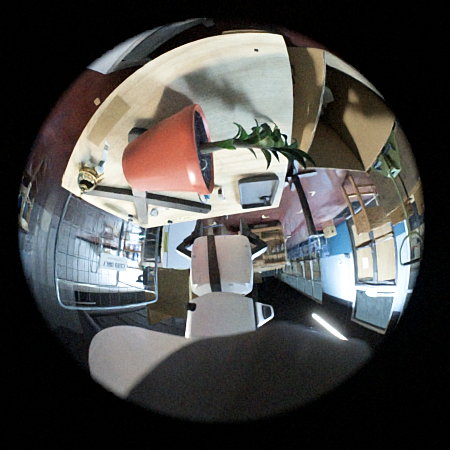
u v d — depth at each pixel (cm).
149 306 322.4
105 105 9.0
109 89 21.5
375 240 140.7
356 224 101.3
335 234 316.1
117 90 7.5
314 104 13.1
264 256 239.0
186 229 140.5
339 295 265.3
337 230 323.9
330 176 110.4
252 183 38.5
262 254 256.1
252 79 10.7
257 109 16.5
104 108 9.5
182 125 10.6
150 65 5.8
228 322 9.5
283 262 224.5
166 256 108.6
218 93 13.7
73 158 15.2
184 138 11.0
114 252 640.7
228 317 9.9
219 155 28.0
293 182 112.9
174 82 10.5
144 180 15.7
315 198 162.9
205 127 20.0
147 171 14.3
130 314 491.5
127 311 392.8
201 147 16.7
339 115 24.7
